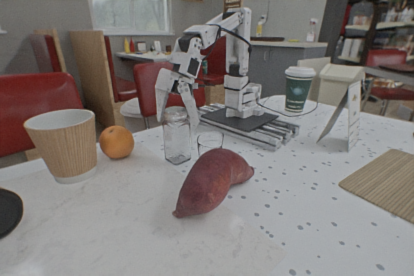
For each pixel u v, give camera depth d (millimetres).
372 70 1891
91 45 2194
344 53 3940
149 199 363
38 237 293
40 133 337
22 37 2460
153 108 1179
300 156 498
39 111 824
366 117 743
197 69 424
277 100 922
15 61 2486
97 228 307
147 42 3375
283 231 307
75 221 318
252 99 625
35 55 2470
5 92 759
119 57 3184
